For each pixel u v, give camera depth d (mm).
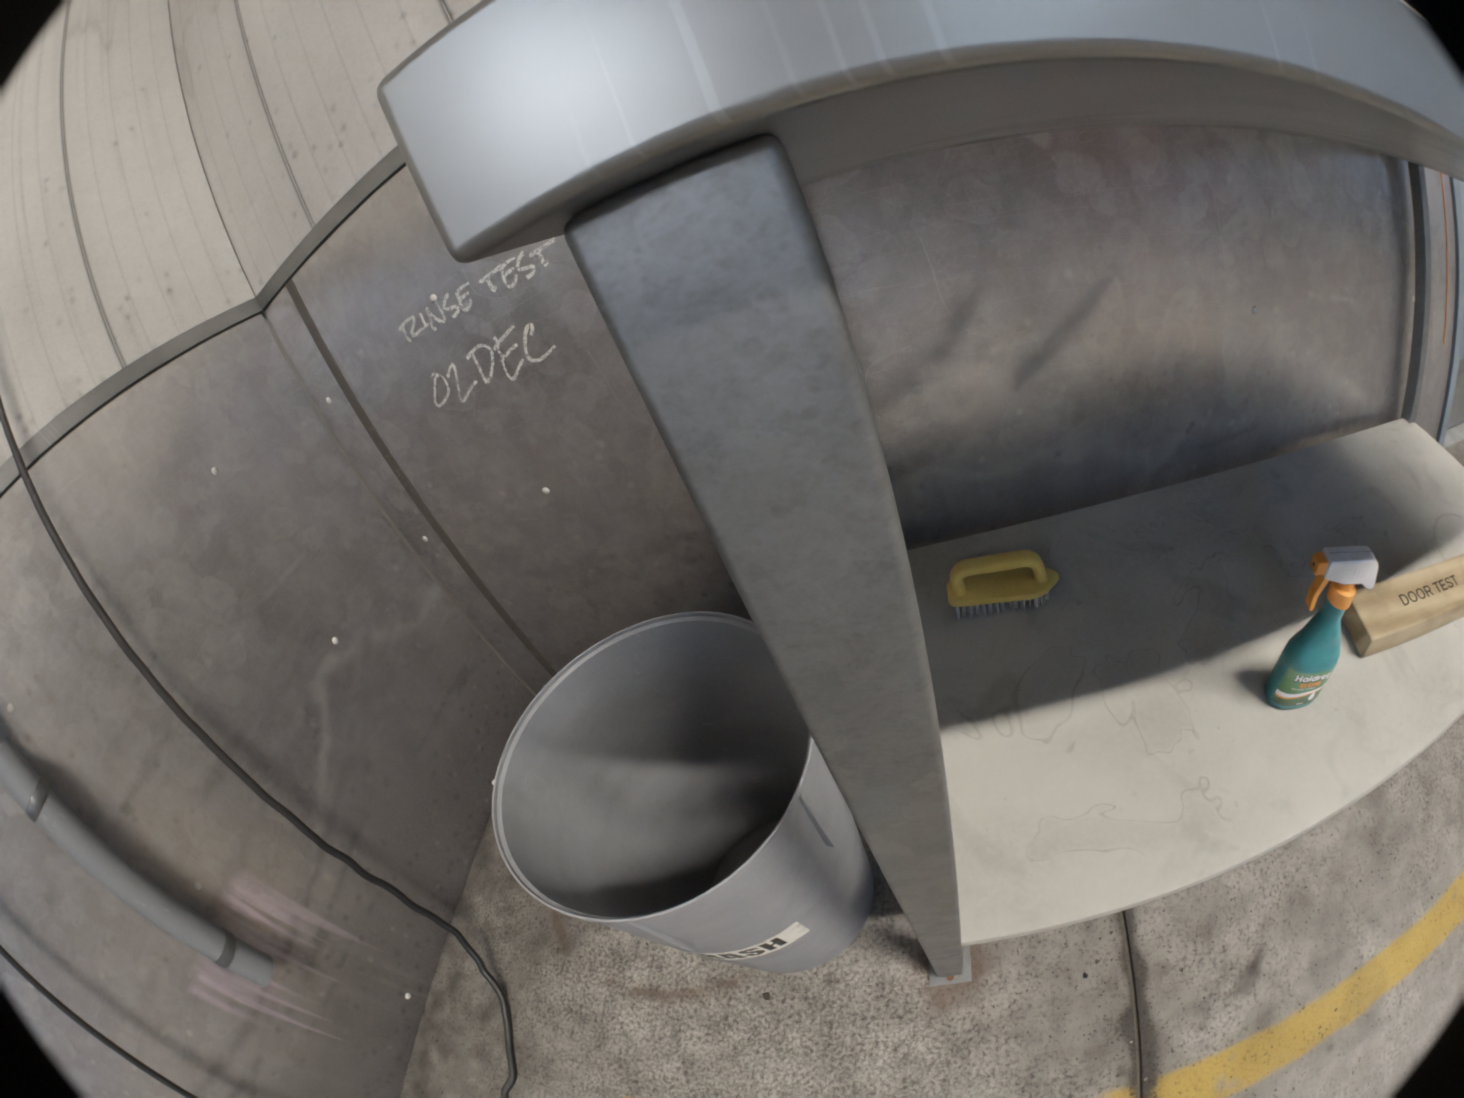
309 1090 318
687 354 78
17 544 217
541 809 511
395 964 651
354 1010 515
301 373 790
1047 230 546
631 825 647
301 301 695
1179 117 173
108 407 391
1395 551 355
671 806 715
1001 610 675
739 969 638
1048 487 781
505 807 457
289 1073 311
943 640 682
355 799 740
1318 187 338
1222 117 140
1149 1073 266
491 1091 496
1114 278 561
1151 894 319
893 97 54
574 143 50
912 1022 488
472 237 58
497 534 983
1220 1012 273
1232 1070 186
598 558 988
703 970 651
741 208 64
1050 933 511
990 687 594
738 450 88
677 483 865
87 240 276
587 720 606
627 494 890
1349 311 434
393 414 834
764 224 65
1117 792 419
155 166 373
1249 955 309
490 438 848
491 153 51
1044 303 608
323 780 691
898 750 139
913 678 119
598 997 645
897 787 154
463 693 1088
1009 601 652
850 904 548
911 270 616
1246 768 349
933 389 714
